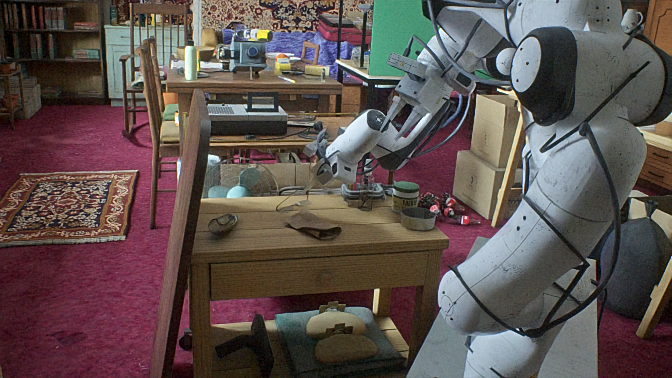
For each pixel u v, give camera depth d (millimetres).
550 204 696
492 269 762
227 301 2187
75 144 4258
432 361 1218
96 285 2245
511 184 2956
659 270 2085
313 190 2435
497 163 3144
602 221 685
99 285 2246
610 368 1884
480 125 3334
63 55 5756
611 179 637
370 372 1598
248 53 2518
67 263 2409
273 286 1402
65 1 5353
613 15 712
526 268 739
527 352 835
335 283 1443
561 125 689
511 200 3177
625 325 2156
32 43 5425
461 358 1233
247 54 2550
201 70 2856
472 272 775
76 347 1845
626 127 647
